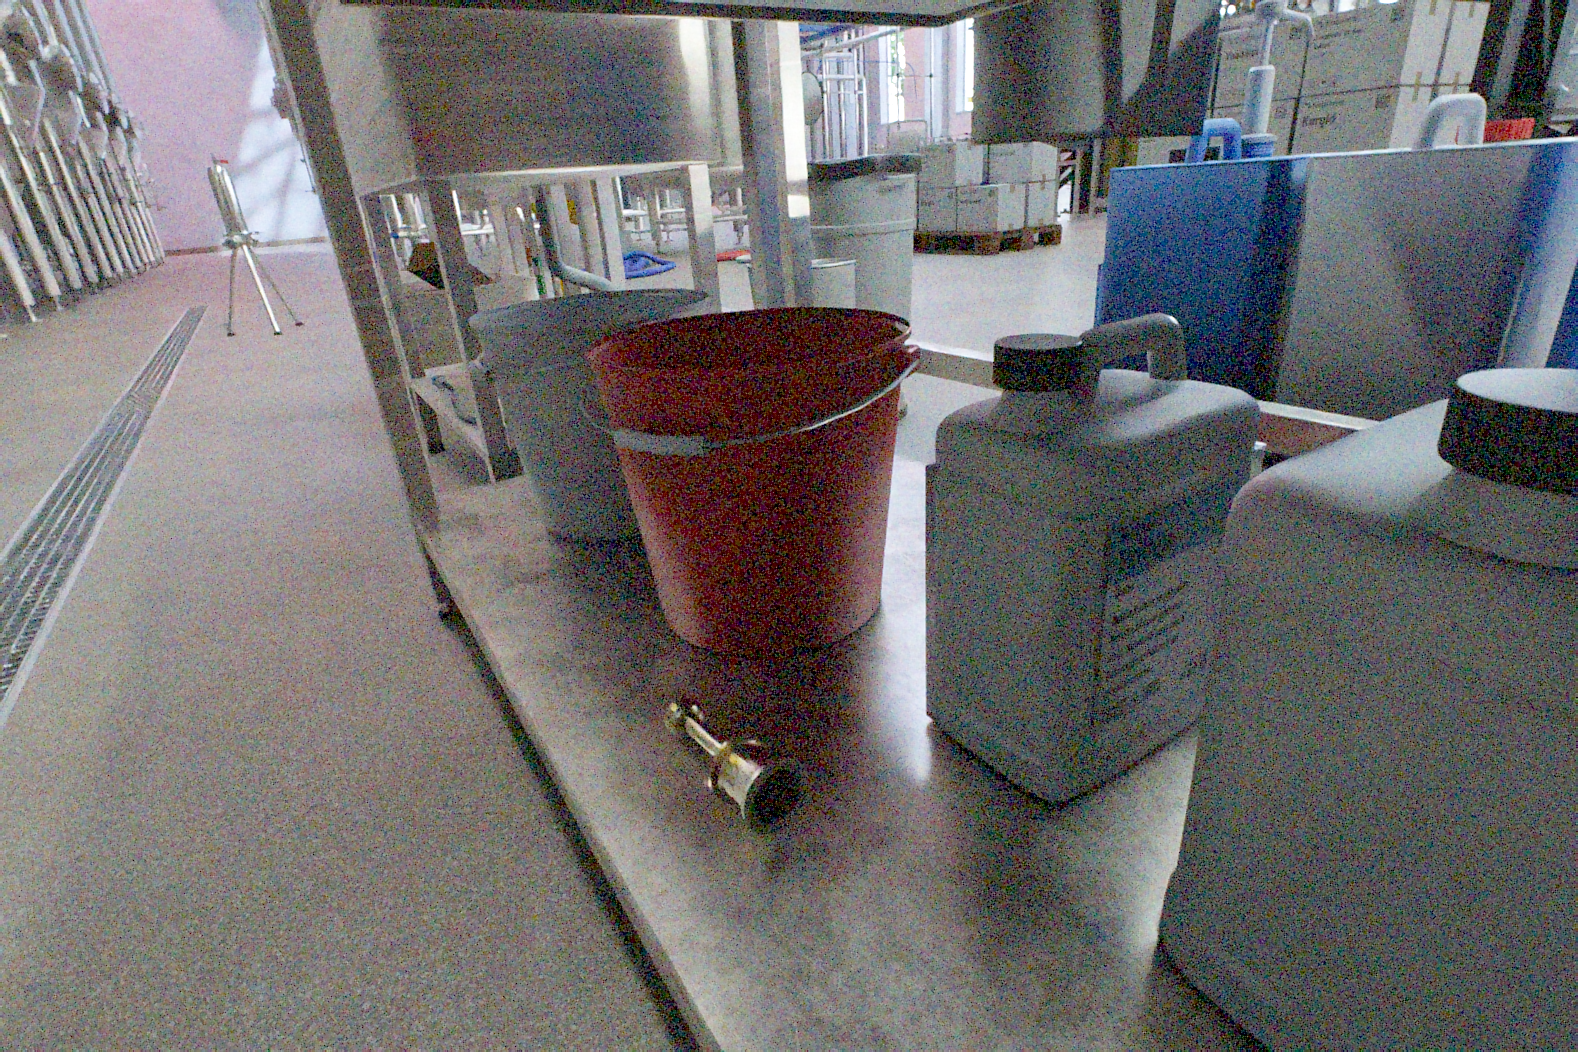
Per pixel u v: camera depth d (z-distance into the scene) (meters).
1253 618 0.311
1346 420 0.733
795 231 1.373
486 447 1.278
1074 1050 0.365
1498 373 0.259
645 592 0.817
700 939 0.434
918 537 0.893
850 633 0.715
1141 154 4.033
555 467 0.907
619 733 0.606
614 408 0.631
